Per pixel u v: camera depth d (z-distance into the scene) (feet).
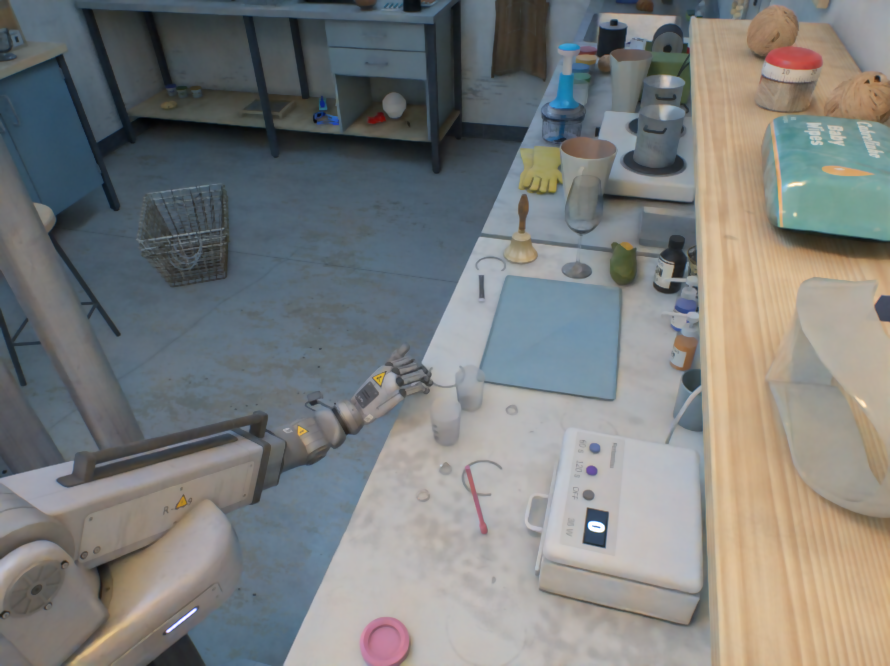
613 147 5.253
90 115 13.643
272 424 7.854
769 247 1.788
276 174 13.230
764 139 2.118
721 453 1.234
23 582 1.972
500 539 3.190
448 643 2.802
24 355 8.989
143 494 2.488
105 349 9.043
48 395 8.354
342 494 7.026
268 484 3.225
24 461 2.644
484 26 12.914
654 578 2.670
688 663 2.711
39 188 10.459
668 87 6.456
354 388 8.301
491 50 13.162
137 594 2.450
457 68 13.374
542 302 4.664
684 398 3.604
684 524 2.832
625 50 7.249
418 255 10.708
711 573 1.080
